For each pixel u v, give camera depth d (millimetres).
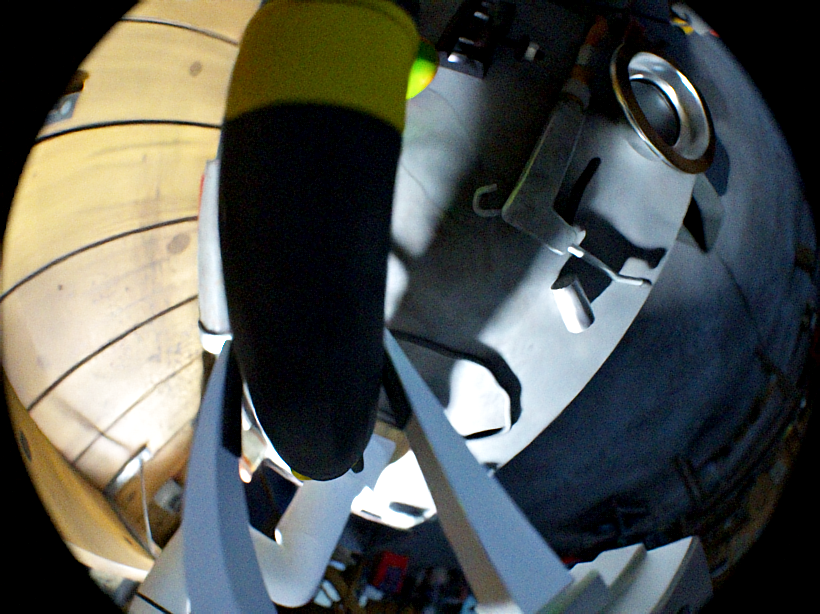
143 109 95
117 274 167
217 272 238
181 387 351
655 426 1145
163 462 300
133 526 125
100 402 150
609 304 202
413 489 411
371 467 310
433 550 2893
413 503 441
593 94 125
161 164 170
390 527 763
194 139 197
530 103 150
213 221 206
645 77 81
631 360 1038
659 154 99
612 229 175
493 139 173
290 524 208
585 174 150
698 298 776
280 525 208
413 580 5302
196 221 279
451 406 298
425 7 117
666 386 1021
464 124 173
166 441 313
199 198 242
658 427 1141
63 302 81
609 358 1072
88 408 123
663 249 162
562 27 95
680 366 946
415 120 180
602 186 162
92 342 138
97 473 109
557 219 169
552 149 146
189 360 361
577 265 198
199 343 380
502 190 190
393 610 4398
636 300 191
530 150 169
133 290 202
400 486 416
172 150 174
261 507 719
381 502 473
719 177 459
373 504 490
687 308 823
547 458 1460
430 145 188
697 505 623
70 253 82
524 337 239
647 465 1303
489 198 196
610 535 1988
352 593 3227
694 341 862
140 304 222
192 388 385
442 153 189
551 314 223
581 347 227
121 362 196
